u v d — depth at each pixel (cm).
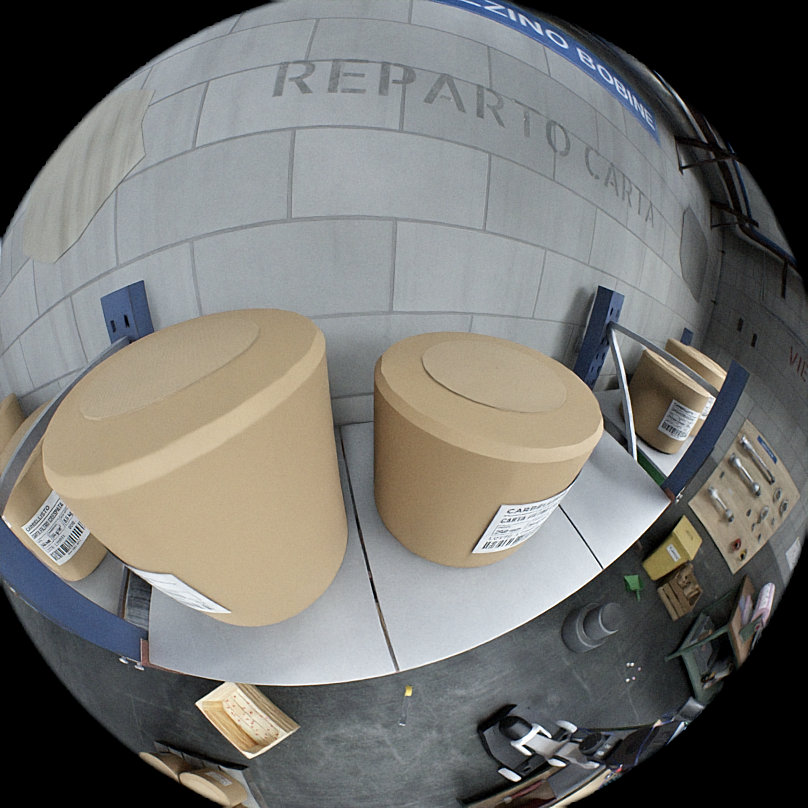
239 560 15.3
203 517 11.9
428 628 26.7
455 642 24.9
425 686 111.2
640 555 172.6
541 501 23.3
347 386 61.5
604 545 34.5
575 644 113.5
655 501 40.6
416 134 31.1
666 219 47.3
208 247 34.7
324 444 22.3
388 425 27.4
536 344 69.1
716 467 110.7
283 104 20.9
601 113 21.9
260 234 37.0
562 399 26.3
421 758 59.2
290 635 24.2
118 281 29.1
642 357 59.7
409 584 32.1
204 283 38.4
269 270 41.7
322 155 30.8
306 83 18.5
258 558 16.7
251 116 20.6
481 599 29.9
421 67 18.9
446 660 127.8
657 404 52.5
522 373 30.9
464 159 35.8
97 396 12.1
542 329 66.4
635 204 44.0
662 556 138.9
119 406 11.3
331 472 25.3
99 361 22.6
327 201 36.9
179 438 10.2
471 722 82.9
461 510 25.3
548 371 32.3
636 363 92.5
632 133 23.8
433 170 36.8
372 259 46.0
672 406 47.7
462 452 21.3
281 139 26.3
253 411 13.2
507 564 34.2
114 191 16.3
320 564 25.8
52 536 11.3
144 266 30.7
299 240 40.0
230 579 15.5
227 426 11.9
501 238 48.4
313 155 30.3
